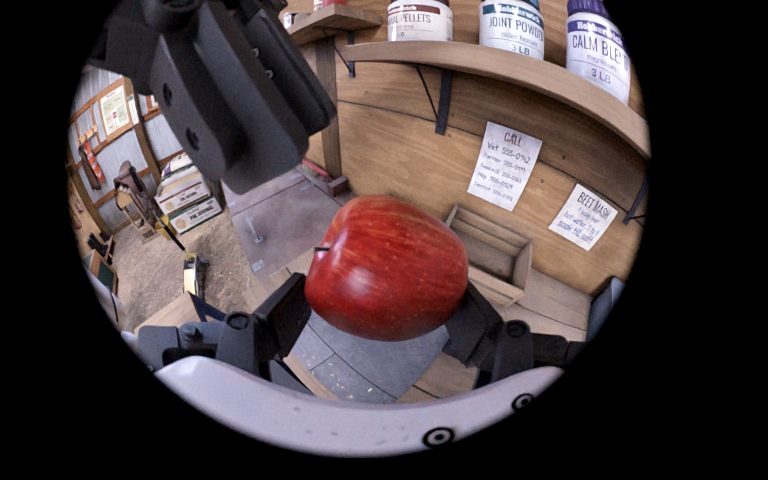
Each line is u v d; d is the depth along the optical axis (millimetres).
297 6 647
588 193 164
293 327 54
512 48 153
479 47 143
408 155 569
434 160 504
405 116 521
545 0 103
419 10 199
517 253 352
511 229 369
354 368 195
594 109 59
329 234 94
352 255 52
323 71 707
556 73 87
